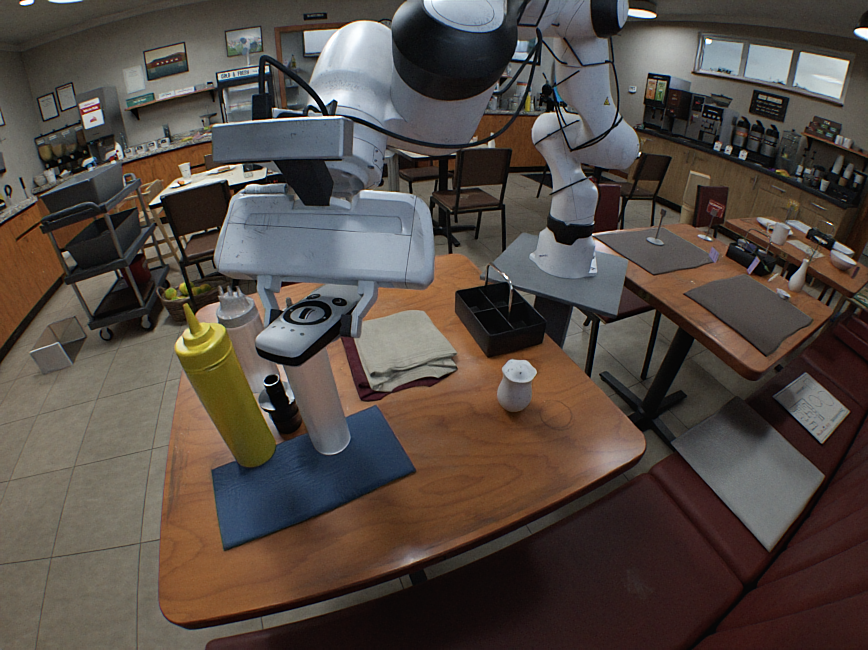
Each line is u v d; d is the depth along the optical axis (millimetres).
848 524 411
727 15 2817
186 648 725
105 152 3036
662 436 1386
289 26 3382
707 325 808
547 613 567
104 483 1115
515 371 551
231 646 479
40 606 664
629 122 4915
